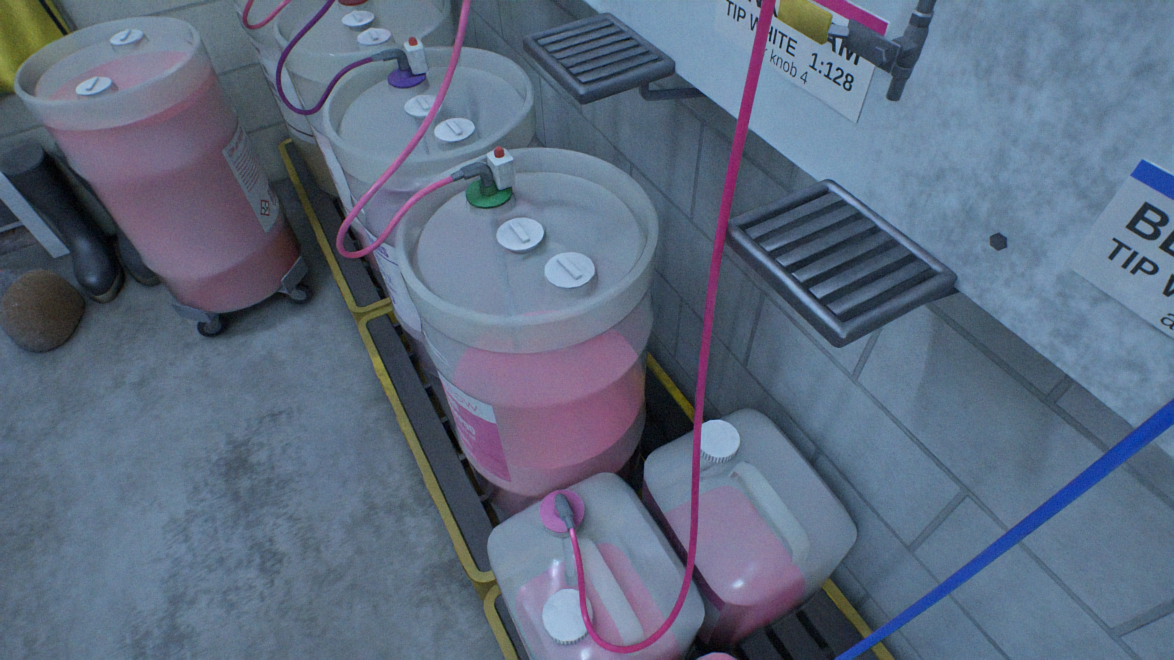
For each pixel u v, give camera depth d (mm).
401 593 1378
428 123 831
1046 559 760
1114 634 716
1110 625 716
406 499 1514
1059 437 680
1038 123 416
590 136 1409
